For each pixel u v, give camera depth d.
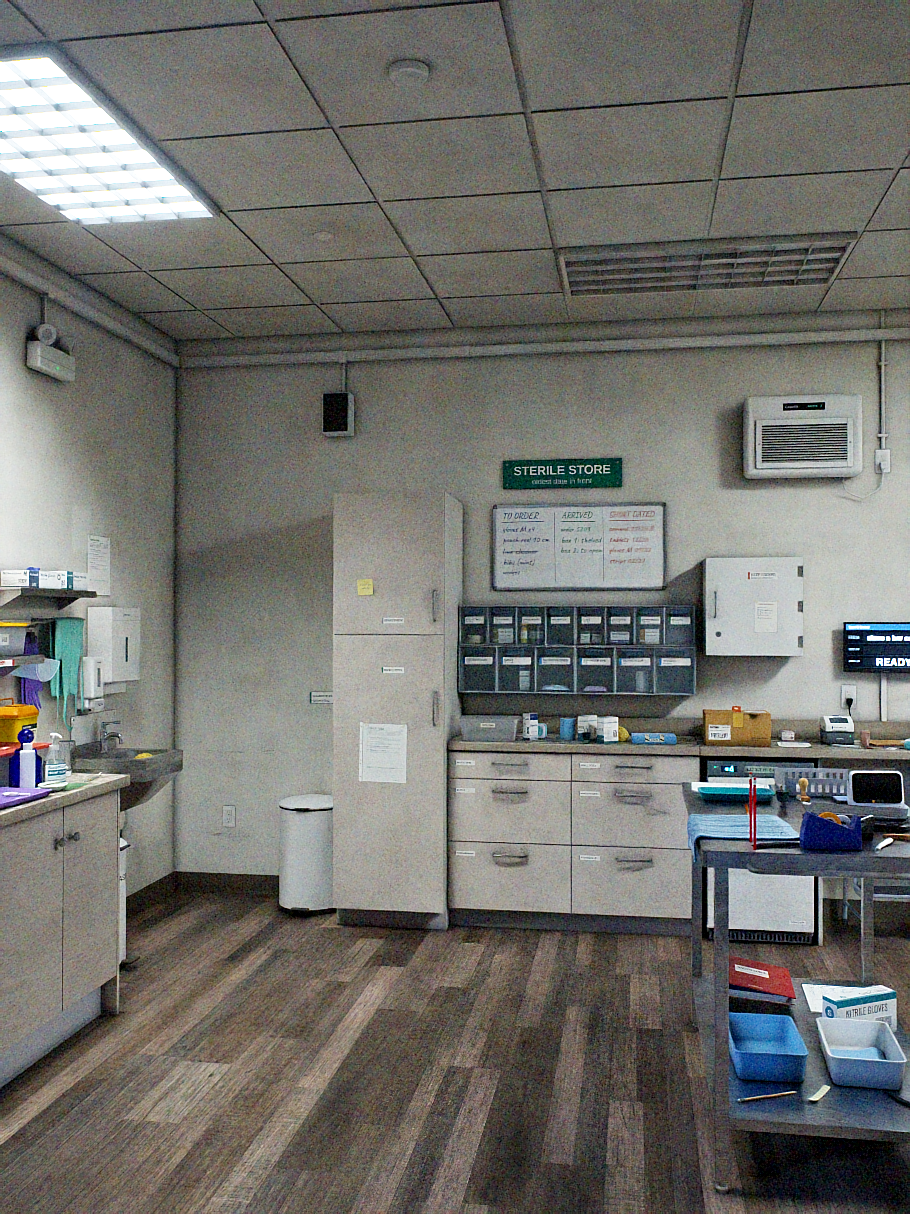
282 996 4.276
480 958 4.759
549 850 5.135
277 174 3.748
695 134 3.436
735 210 4.073
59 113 3.238
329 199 3.971
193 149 3.550
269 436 5.894
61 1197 2.788
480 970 4.596
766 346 5.466
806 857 2.769
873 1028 3.252
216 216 4.061
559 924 5.193
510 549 5.659
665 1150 3.038
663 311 5.407
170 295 5.150
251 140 3.483
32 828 3.505
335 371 5.836
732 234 4.326
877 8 2.727
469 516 5.707
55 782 3.749
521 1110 3.285
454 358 5.730
